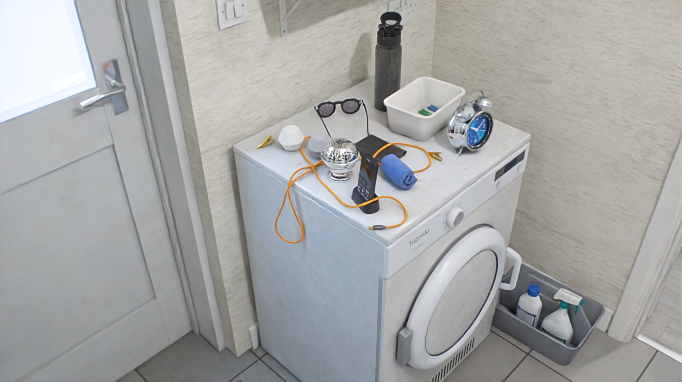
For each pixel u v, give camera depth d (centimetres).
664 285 211.6
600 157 188.3
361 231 136.1
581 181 197.1
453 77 216.5
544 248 220.9
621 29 166.0
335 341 168.8
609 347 210.2
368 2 181.9
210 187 166.7
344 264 147.4
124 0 144.7
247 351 211.3
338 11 174.2
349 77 190.2
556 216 210.6
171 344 214.0
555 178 204.0
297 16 163.5
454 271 153.3
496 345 212.0
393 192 143.8
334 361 174.8
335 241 145.7
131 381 201.4
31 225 156.2
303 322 178.1
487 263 170.3
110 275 182.3
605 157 187.0
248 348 211.9
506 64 198.1
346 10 176.5
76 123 152.2
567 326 200.1
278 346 199.8
